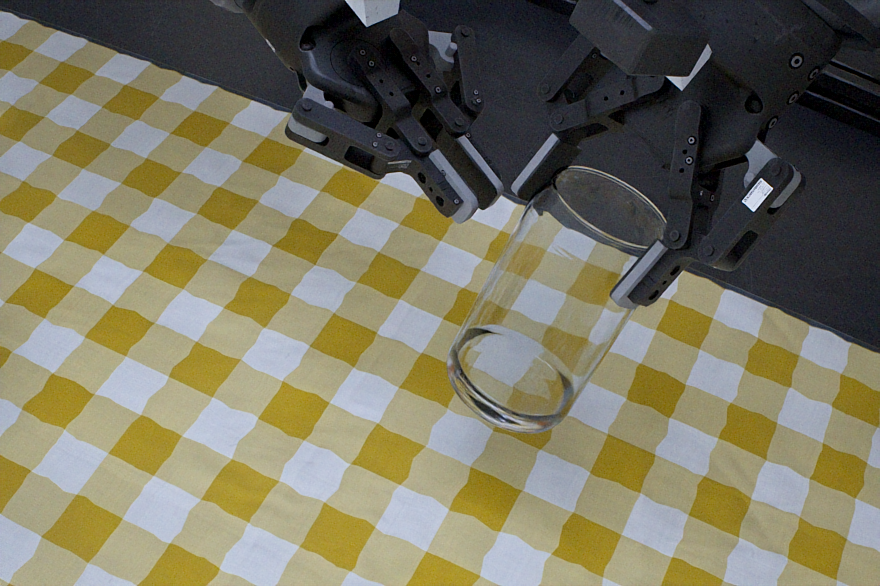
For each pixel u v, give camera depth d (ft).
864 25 1.487
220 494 2.118
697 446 2.315
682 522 2.199
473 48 2.055
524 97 2.945
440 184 1.947
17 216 2.488
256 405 2.250
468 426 2.279
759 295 2.604
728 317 2.545
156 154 2.657
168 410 2.218
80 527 2.039
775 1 1.552
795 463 2.318
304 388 2.289
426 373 2.347
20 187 2.545
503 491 2.195
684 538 2.177
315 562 2.056
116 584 1.980
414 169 1.965
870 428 2.399
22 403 2.186
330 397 2.283
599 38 1.499
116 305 2.363
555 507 2.187
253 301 2.412
